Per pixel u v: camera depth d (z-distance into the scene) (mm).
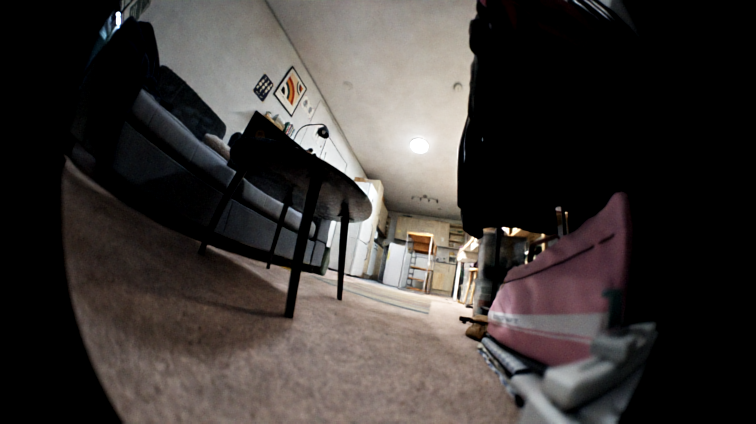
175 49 564
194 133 832
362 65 2139
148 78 247
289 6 1372
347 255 3448
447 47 1577
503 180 494
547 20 156
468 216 867
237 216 863
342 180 548
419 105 2527
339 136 3524
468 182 795
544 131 287
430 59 1801
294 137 2296
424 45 1658
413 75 2092
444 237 5782
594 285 103
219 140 812
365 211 760
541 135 287
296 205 1005
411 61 1911
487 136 362
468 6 1045
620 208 78
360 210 765
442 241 5761
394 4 1296
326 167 507
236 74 1314
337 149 3498
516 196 532
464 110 2302
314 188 539
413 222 6308
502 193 519
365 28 1633
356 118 3156
